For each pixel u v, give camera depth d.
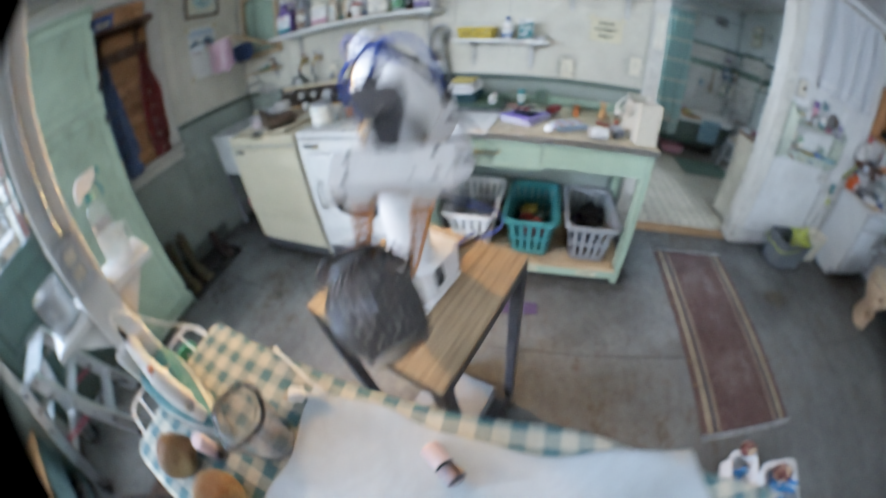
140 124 0.929
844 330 1.280
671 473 0.293
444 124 0.348
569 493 0.288
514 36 1.616
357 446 0.319
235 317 1.324
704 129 3.489
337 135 1.309
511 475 0.311
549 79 1.739
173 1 0.835
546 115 1.540
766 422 0.940
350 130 1.314
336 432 0.329
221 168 1.810
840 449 0.636
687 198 2.780
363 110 0.210
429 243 0.524
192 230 1.550
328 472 0.274
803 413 0.910
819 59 1.224
